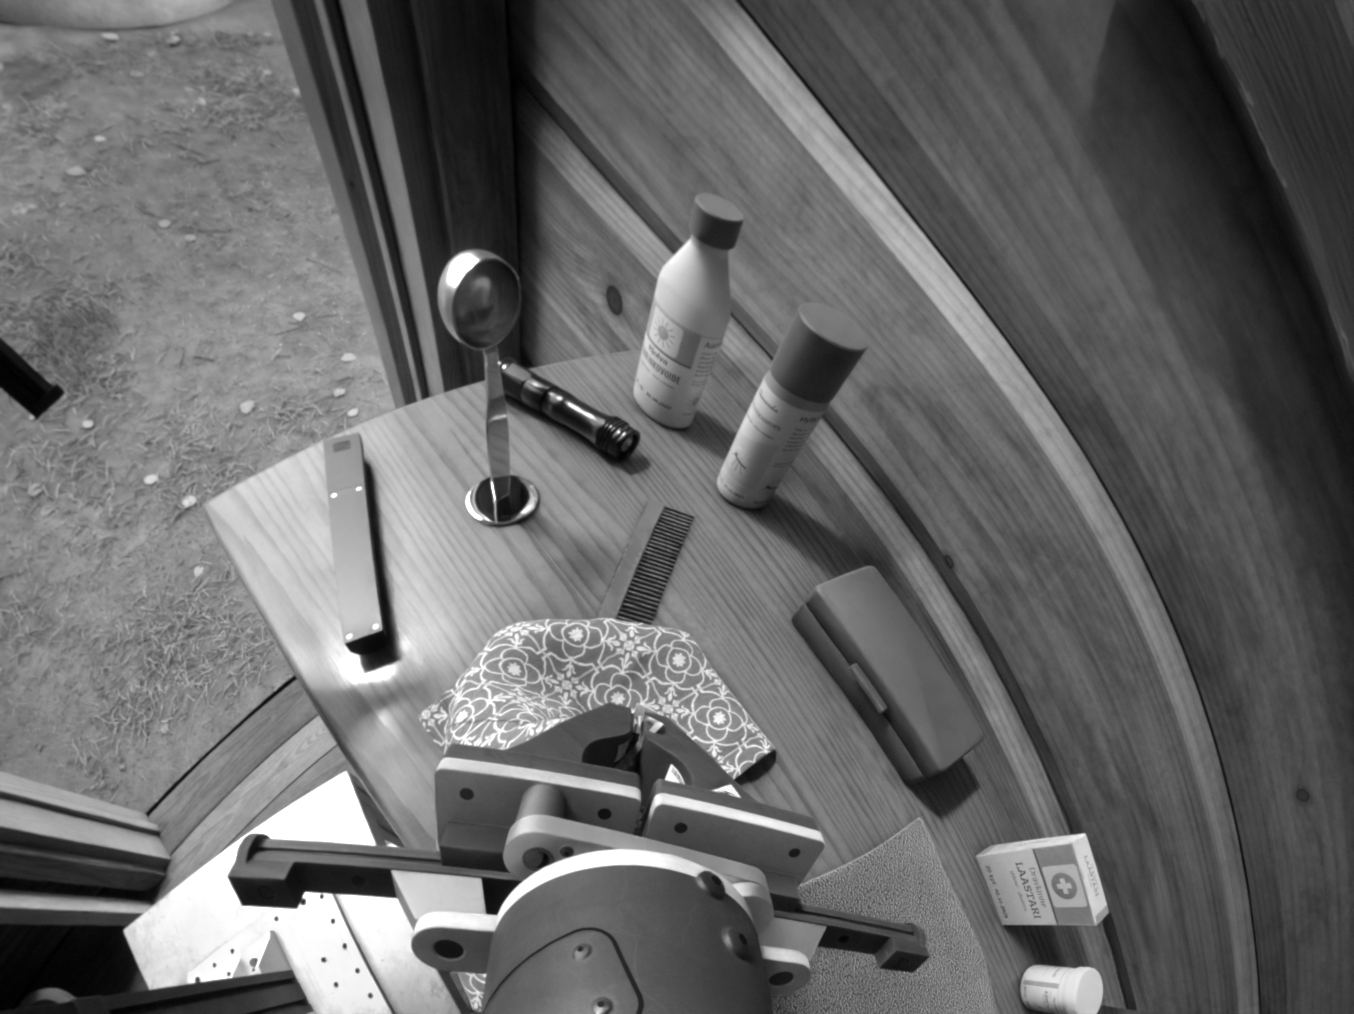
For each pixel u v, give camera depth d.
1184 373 0.086
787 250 0.114
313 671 0.173
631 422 0.210
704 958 0.072
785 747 0.313
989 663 0.324
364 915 0.460
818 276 0.125
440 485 0.172
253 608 0.514
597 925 0.067
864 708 0.322
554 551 0.220
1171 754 0.258
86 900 0.369
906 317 0.130
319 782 0.695
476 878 0.086
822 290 0.132
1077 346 0.103
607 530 0.230
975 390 0.153
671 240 0.126
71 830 0.308
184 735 0.508
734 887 0.090
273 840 0.064
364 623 0.169
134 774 0.463
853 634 0.274
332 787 0.413
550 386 0.162
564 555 0.224
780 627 0.296
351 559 0.153
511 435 0.180
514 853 0.075
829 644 0.292
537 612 0.227
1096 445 0.145
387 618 0.186
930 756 0.316
